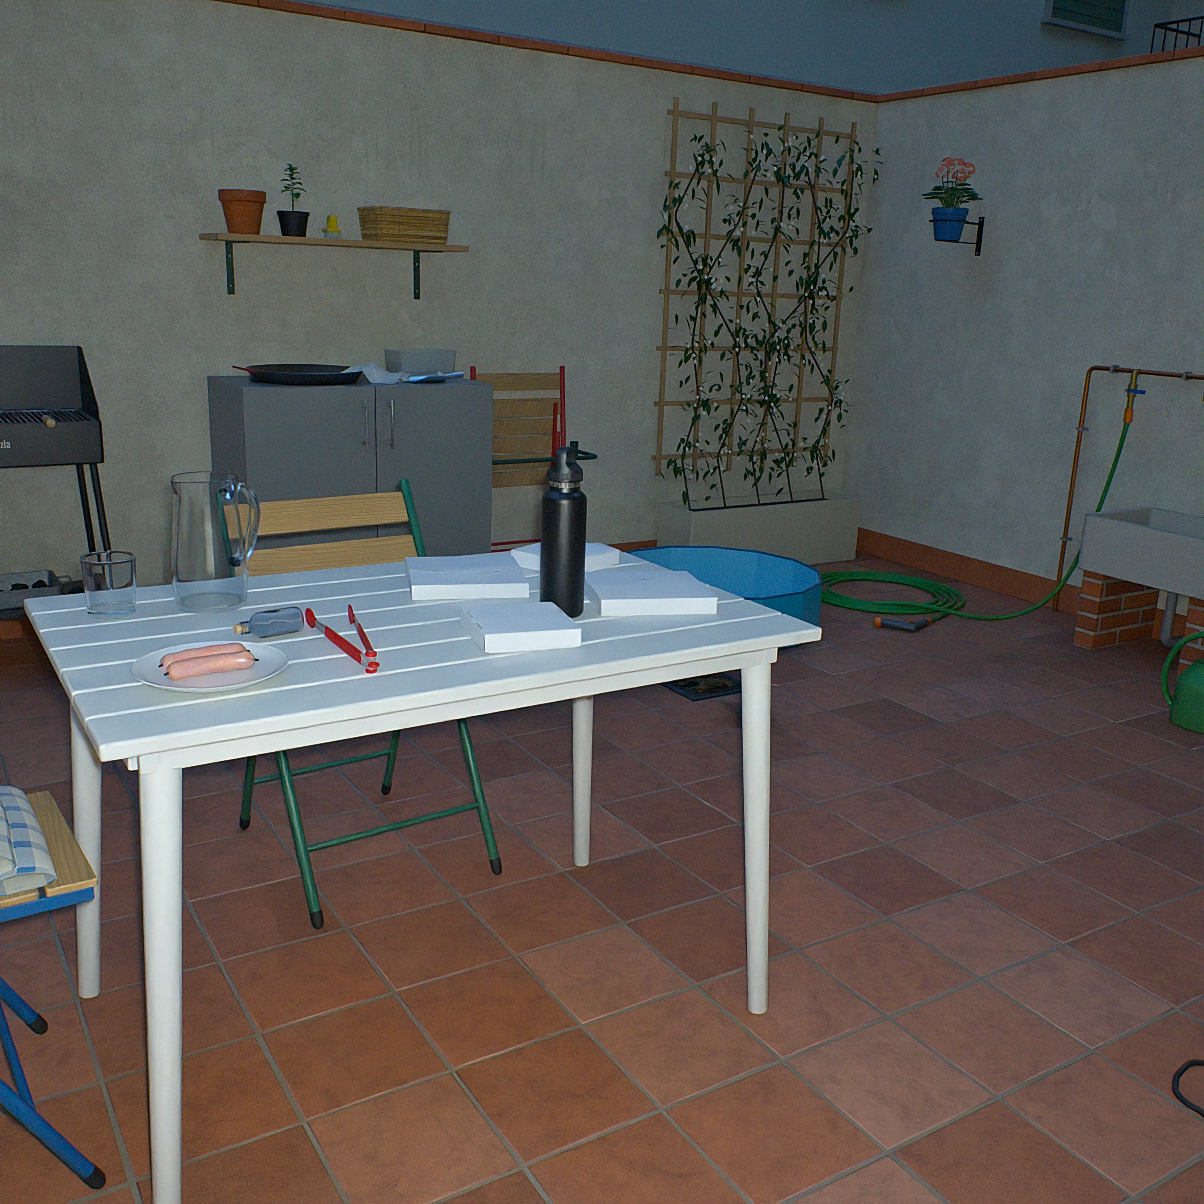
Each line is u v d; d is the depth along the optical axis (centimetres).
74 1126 175.4
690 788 301.2
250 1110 180.3
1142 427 446.5
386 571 215.1
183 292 401.5
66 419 355.1
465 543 431.2
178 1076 152.0
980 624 462.0
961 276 511.3
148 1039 150.1
